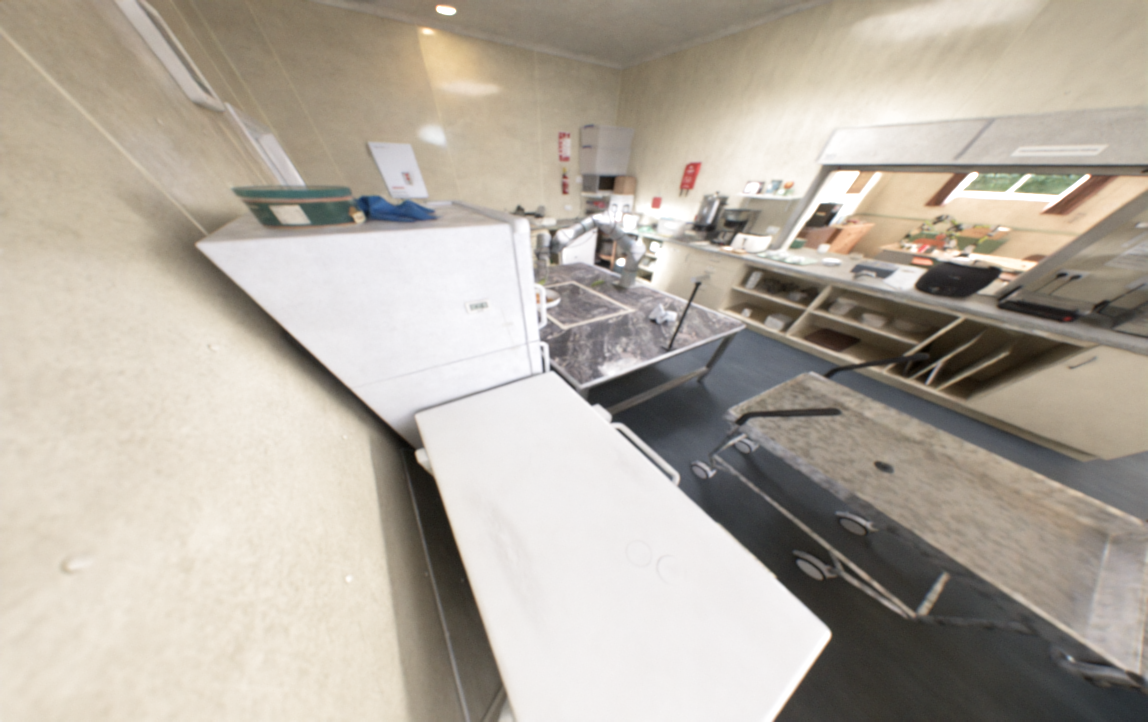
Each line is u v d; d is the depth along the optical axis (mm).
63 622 194
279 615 337
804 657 497
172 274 461
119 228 409
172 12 1345
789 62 2313
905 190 5110
